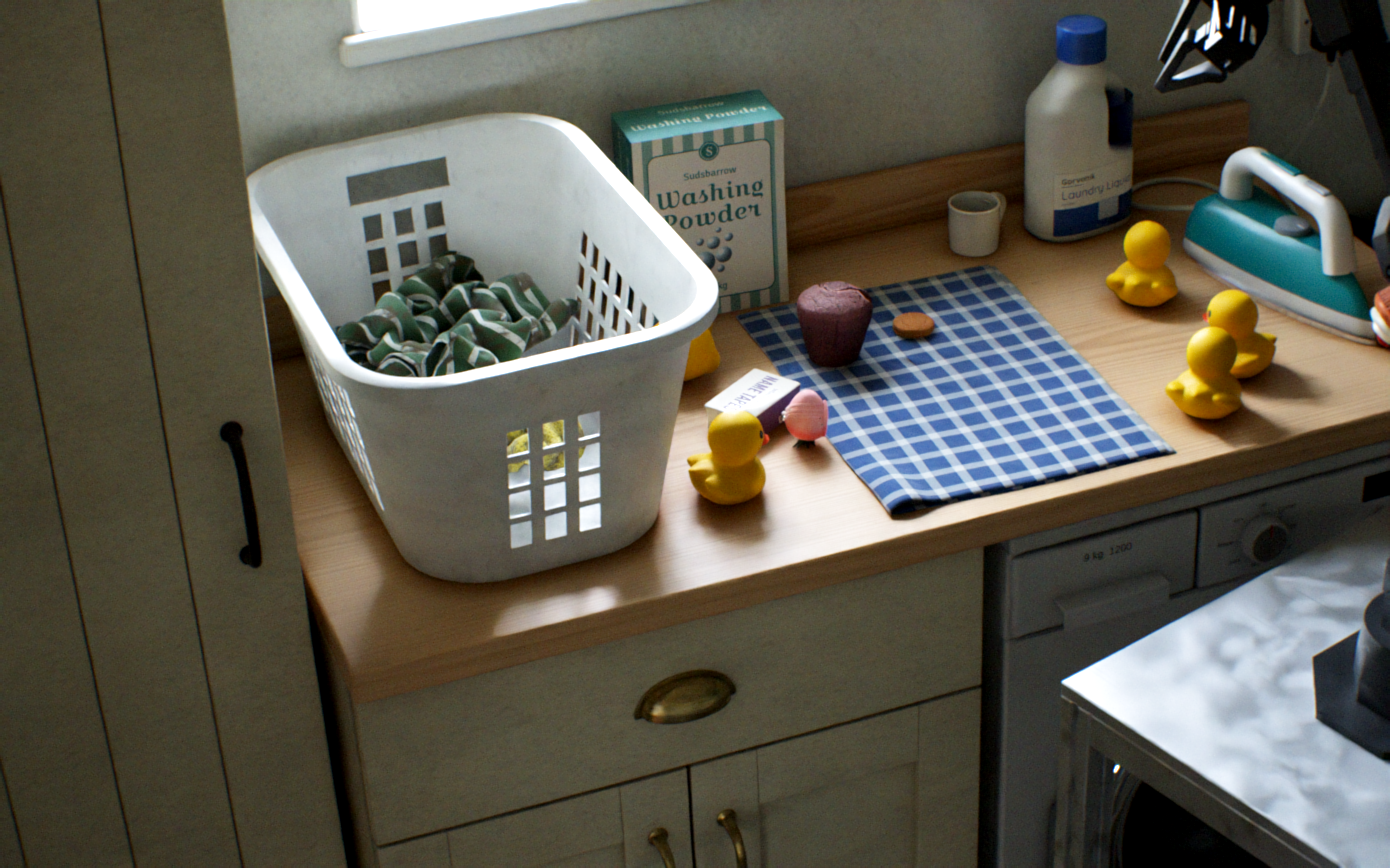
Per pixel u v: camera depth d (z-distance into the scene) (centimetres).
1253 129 321.1
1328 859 219.9
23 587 228.6
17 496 224.2
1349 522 273.9
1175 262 296.0
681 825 259.1
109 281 218.1
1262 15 231.9
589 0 277.8
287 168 268.9
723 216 283.9
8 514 224.7
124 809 243.6
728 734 255.7
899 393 272.5
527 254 279.7
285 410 275.3
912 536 250.1
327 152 270.7
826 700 258.3
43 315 217.2
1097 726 241.8
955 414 268.4
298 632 241.5
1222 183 292.4
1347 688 238.9
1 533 225.3
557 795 251.5
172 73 211.5
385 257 285.8
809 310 273.7
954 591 257.7
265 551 236.1
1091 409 268.0
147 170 214.7
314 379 268.1
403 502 240.9
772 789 261.2
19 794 238.5
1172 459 259.6
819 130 298.5
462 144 275.9
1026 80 305.5
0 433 220.8
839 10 292.1
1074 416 267.1
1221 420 265.7
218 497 231.7
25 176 210.8
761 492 257.6
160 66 210.8
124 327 220.6
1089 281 292.8
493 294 268.4
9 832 240.0
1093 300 288.9
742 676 252.9
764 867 267.0
